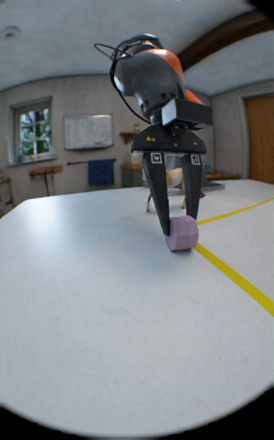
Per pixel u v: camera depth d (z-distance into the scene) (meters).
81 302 0.144
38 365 0.055
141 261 0.219
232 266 0.171
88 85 1.438
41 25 0.366
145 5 0.303
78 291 0.161
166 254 0.230
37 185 1.623
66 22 0.426
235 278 0.146
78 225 0.364
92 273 0.196
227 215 0.356
